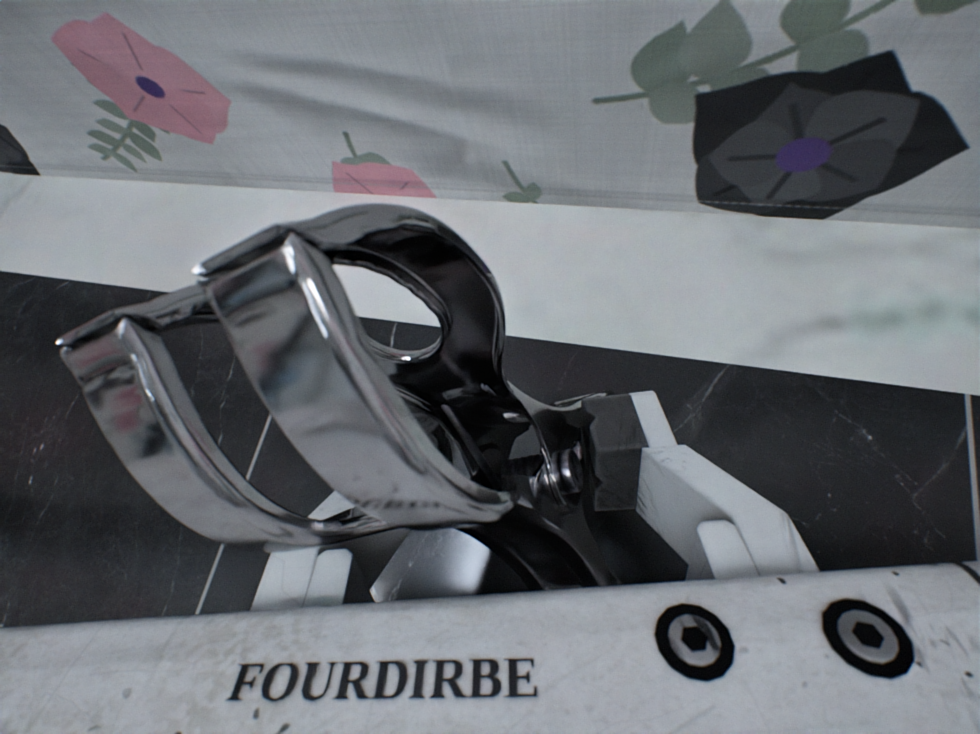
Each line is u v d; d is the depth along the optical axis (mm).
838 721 50
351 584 79
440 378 86
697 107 146
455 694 56
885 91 130
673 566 145
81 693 61
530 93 155
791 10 118
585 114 157
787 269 172
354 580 80
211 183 242
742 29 124
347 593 77
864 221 172
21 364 224
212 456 51
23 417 213
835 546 139
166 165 237
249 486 54
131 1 156
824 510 143
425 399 91
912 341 156
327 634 64
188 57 172
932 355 154
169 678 61
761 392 157
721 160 162
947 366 152
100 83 194
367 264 61
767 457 150
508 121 167
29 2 166
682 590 63
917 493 140
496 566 155
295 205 228
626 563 148
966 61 119
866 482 143
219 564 173
